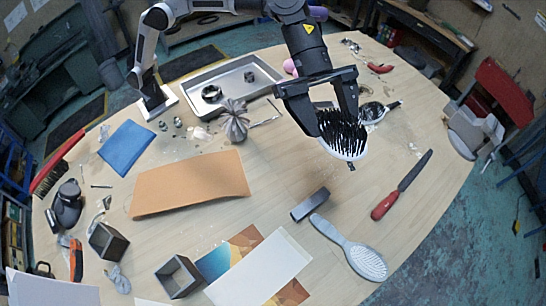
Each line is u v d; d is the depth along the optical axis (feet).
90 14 5.073
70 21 4.308
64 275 1.093
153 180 1.582
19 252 2.612
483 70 4.008
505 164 5.288
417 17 4.848
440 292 3.508
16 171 3.855
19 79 3.481
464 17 4.334
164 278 1.121
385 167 1.740
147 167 1.683
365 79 2.364
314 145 1.829
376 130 1.947
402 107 2.151
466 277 3.590
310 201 1.487
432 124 2.054
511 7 2.165
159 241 1.379
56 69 5.179
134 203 1.446
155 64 1.683
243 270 1.296
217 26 7.931
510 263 3.503
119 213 1.458
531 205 4.467
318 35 0.873
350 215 1.525
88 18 5.137
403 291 3.633
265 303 1.206
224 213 1.514
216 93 2.022
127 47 7.827
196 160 1.702
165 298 1.174
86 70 5.761
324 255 1.380
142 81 1.634
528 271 3.136
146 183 1.565
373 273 1.241
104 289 1.126
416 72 2.609
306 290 1.260
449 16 4.897
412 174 1.672
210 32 8.821
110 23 6.043
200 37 8.566
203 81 2.216
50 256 1.143
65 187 1.286
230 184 1.563
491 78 3.866
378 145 1.856
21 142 5.027
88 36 4.945
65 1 3.440
